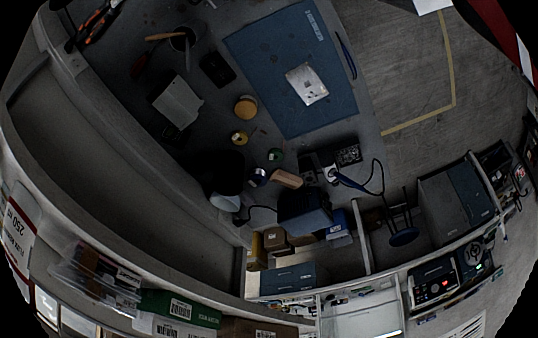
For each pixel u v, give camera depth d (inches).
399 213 89.53
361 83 19.38
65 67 13.43
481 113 52.10
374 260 83.26
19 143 4.12
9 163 3.97
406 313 61.19
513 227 47.89
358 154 23.93
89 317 10.48
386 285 60.69
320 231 97.07
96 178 17.33
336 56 17.64
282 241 88.15
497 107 48.87
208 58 17.51
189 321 10.66
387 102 53.90
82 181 15.70
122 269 8.33
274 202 31.43
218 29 16.19
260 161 26.23
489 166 64.83
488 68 40.27
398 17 37.97
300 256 102.39
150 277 9.20
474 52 38.53
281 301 72.21
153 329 8.88
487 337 23.25
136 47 16.48
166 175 23.83
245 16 15.50
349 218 90.38
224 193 24.39
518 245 40.58
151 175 22.80
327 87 19.75
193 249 26.09
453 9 31.92
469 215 52.26
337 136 23.68
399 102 53.58
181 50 14.77
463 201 56.35
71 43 12.74
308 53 17.60
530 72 3.14
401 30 40.10
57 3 4.36
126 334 12.83
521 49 3.04
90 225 6.91
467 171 60.86
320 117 21.99
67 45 12.73
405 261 75.43
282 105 21.17
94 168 17.40
